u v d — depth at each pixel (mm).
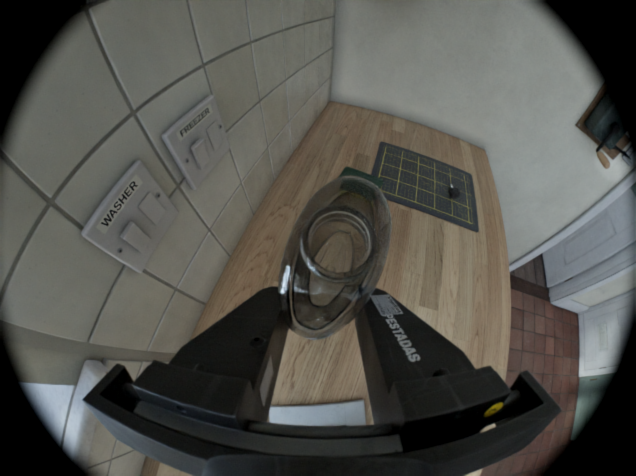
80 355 123
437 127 640
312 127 612
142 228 177
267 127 374
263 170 423
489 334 324
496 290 368
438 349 67
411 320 87
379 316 91
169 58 136
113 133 122
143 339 210
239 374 59
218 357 65
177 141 186
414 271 393
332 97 695
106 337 152
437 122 624
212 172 275
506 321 333
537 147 489
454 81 481
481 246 421
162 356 255
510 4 211
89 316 132
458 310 352
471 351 312
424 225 445
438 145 597
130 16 77
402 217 454
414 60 481
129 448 164
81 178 106
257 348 72
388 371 60
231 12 165
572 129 357
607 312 735
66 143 84
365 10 399
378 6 377
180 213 239
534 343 1026
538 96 364
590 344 809
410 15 370
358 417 263
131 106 128
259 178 418
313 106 565
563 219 625
